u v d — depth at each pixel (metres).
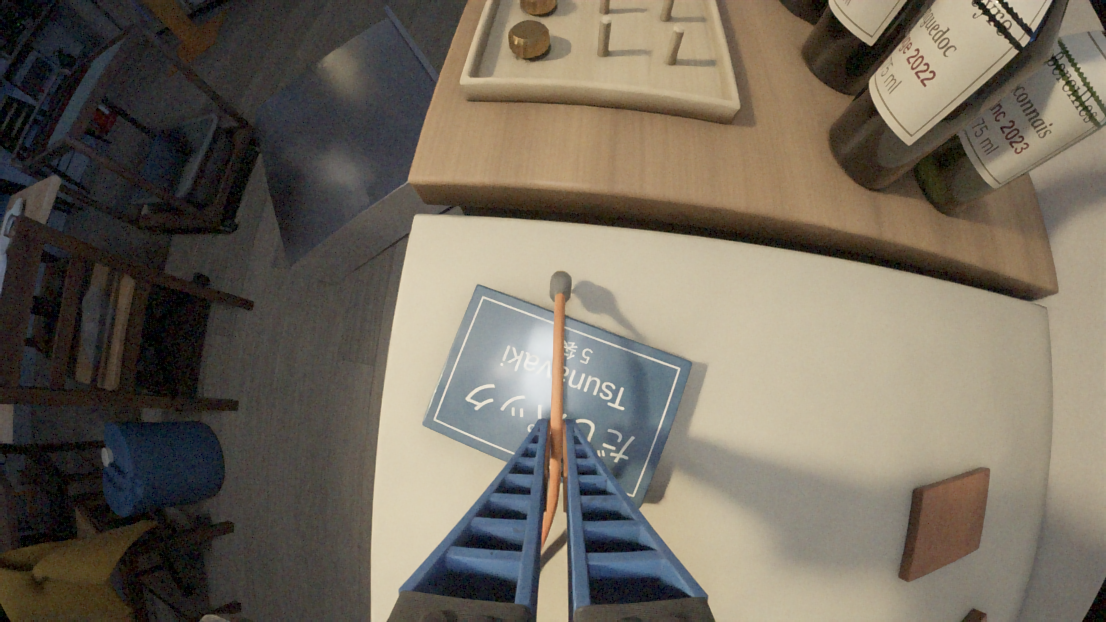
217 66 1.367
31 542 0.322
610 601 0.062
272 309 1.040
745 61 0.217
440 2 1.306
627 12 0.224
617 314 0.204
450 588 0.062
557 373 0.144
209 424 0.967
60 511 0.499
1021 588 0.122
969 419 0.173
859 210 0.190
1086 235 0.129
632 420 0.178
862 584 0.157
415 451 0.193
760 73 0.215
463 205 0.232
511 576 0.062
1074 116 0.059
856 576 0.159
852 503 0.172
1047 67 0.063
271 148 0.933
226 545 0.874
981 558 0.143
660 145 0.203
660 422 0.177
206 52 1.423
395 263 1.049
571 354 0.186
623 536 0.072
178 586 0.778
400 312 0.209
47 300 0.519
